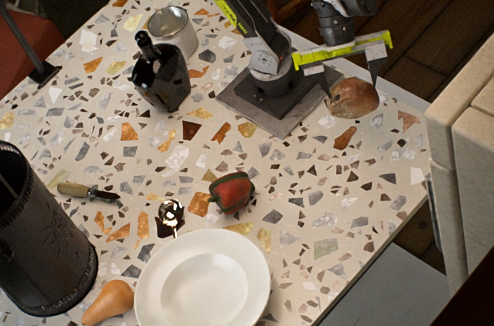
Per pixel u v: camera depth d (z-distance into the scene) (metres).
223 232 1.831
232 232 1.823
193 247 1.843
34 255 1.720
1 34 3.003
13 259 1.699
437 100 1.256
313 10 3.403
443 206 1.429
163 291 1.808
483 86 1.254
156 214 1.960
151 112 2.130
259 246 1.850
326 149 1.944
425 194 1.821
